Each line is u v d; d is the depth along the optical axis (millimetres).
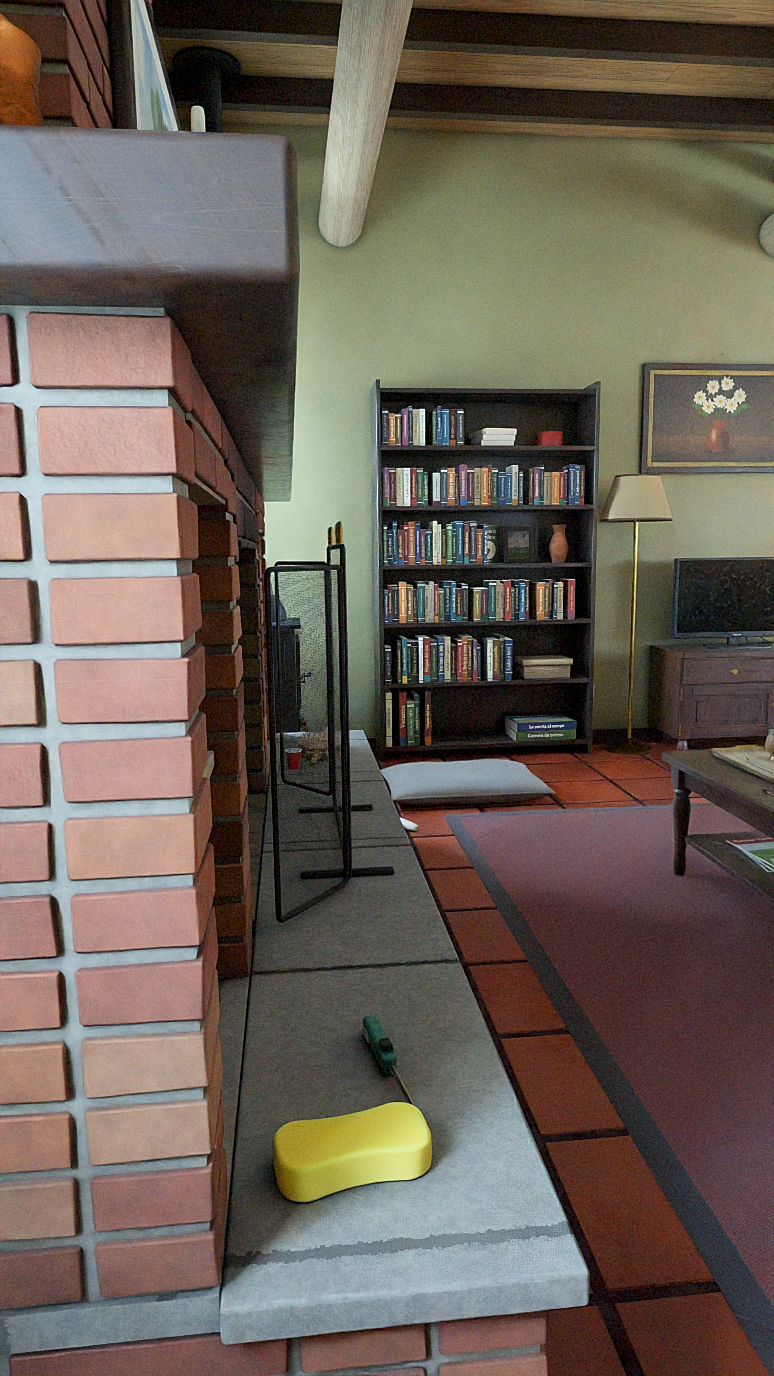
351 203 3991
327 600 2350
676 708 4720
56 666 717
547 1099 1782
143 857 749
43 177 598
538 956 2397
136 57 1494
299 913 1687
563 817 3641
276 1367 840
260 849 2058
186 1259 811
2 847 735
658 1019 2070
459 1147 1019
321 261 4540
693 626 4808
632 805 3818
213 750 1365
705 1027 2032
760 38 3643
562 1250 868
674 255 4733
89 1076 773
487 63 3888
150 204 608
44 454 690
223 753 1368
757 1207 1476
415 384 4687
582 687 4839
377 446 4407
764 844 2814
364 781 2653
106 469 697
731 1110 1732
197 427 929
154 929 759
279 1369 841
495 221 4604
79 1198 798
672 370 4812
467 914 2695
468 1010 1323
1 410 683
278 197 616
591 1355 1215
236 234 617
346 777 1750
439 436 4448
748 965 2331
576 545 4869
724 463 4925
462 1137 1037
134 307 688
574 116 4138
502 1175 973
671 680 4772
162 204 608
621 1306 1293
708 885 2888
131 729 738
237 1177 975
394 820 2264
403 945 1544
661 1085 1815
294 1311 812
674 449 4887
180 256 615
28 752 725
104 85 1376
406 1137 976
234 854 1394
